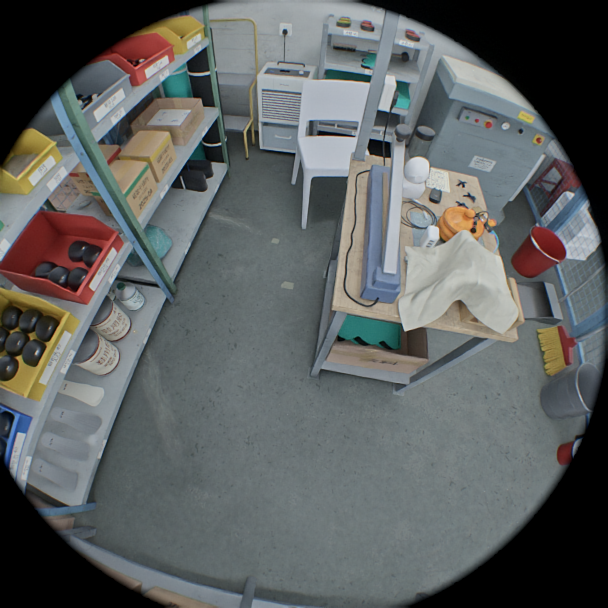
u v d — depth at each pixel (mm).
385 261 652
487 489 1191
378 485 1210
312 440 1299
